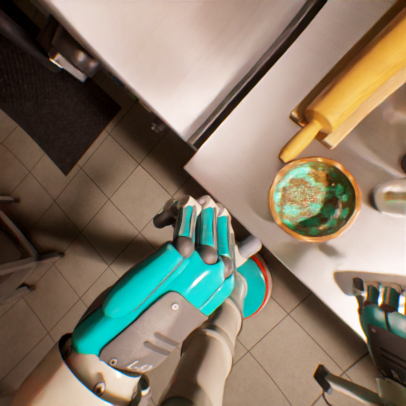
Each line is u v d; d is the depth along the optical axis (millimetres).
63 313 1536
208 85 368
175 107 344
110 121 1527
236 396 1264
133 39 214
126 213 1469
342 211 371
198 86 349
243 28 328
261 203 412
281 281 1239
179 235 101
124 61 224
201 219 118
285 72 414
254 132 421
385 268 365
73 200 1564
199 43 283
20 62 1698
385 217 368
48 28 341
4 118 1723
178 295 97
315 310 1194
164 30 232
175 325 101
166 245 98
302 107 384
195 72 319
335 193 380
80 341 94
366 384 1147
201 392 420
